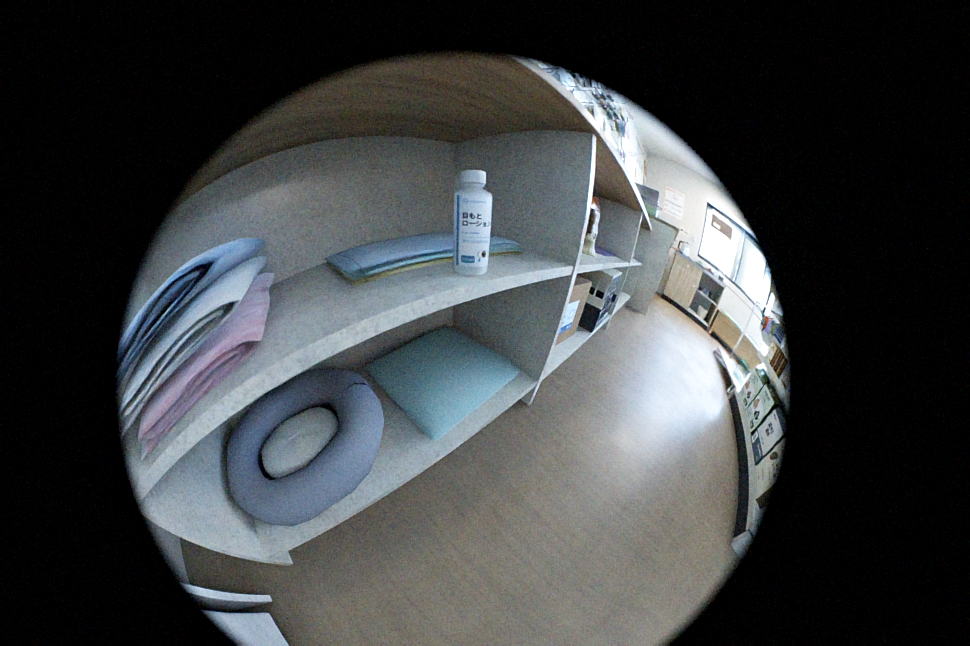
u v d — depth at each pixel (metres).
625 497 0.391
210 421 0.089
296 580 0.249
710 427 0.486
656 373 0.735
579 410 0.598
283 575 0.247
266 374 0.116
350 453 0.306
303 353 0.131
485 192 0.351
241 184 0.110
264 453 0.308
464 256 0.201
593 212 0.401
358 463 0.309
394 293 0.185
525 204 0.309
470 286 0.201
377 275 0.223
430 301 0.182
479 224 0.173
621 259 0.680
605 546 0.316
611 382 0.686
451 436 0.432
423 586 0.294
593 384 0.677
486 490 0.445
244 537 0.193
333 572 0.289
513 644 0.186
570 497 0.418
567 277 0.340
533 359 0.519
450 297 0.194
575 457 0.490
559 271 0.295
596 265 0.393
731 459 0.336
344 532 0.360
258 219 0.190
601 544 0.322
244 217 0.165
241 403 0.108
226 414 0.100
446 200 0.415
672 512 0.317
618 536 0.325
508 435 0.546
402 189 0.336
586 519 0.373
